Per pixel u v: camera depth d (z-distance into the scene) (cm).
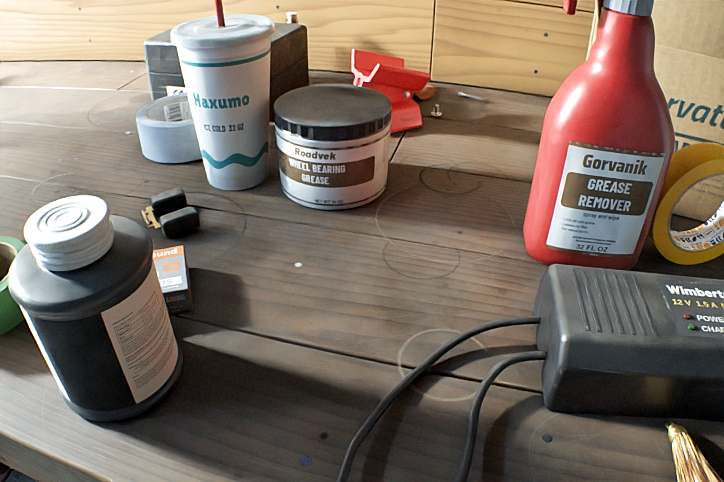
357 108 50.1
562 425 32.2
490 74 79.3
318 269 45.0
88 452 30.3
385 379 35.6
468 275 44.4
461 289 43.0
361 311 40.9
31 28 96.5
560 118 38.3
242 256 46.4
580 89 36.9
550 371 32.5
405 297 42.2
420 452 31.0
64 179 58.2
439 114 70.8
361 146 48.7
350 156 48.8
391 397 33.6
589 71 36.7
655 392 30.9
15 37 98.8
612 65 35.3
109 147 64.6
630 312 32.3
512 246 47.7
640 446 30.5
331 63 85.5
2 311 37.3
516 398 34.1
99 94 80.9
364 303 41.7
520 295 42.3
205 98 48.9
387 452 31.1
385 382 35.4
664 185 41.4
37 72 94.0
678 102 45.9
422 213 51.9
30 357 36.3
